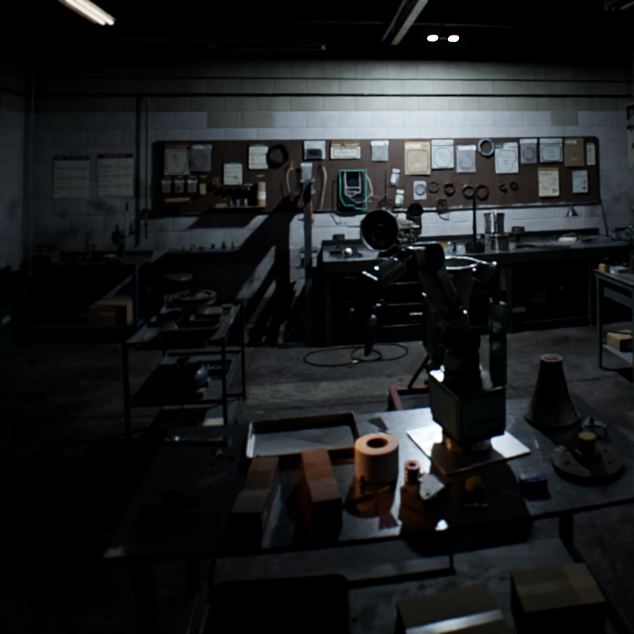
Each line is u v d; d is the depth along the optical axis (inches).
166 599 91.24
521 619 74.29
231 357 164.19
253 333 253.21
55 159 256.70
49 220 254.52
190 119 269.86
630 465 75.85
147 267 258.85
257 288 270.42
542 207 299.97
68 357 215.56
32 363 206.78
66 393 180.39
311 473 70.66
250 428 86.45
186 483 72.48
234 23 276.72
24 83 255.28
